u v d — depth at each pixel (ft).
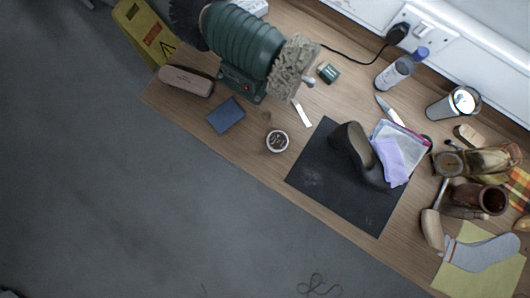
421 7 1.186
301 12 1.822
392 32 1.342
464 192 1.476
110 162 4.628
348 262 4.374
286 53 1.054
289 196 1.634
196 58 1.770
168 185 4.568
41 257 4.382
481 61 1.241
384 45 1.503
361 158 1.442
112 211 4.501
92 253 4.395
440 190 1.637
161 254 4.396
